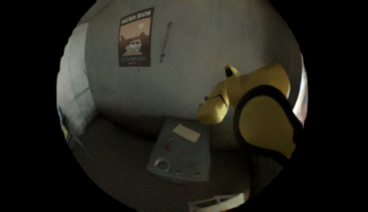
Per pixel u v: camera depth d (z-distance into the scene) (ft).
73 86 2.145
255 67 1.882
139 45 2.196
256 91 0.287
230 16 1.416
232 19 1.447
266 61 1.680
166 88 2.696
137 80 2.752
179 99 2.792
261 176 1.128
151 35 2.025
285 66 1.402
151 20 1.799
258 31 1.350
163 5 1.536
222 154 3.720
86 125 3.275
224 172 2.686
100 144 2.972
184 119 3.141
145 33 2.006
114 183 1.283
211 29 1.732
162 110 3.128
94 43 2.255
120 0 1.245
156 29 1.929
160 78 2.580
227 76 0.749
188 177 1.291
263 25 1.157
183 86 2.572
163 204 1.119
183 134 2.445
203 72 2.289
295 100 1.017
